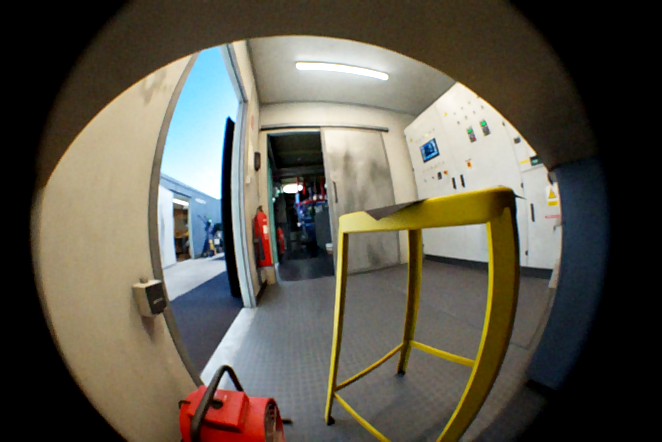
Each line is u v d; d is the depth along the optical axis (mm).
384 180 2252
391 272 1953
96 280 109
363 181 2201
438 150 1703
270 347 761
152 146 300
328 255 3989
